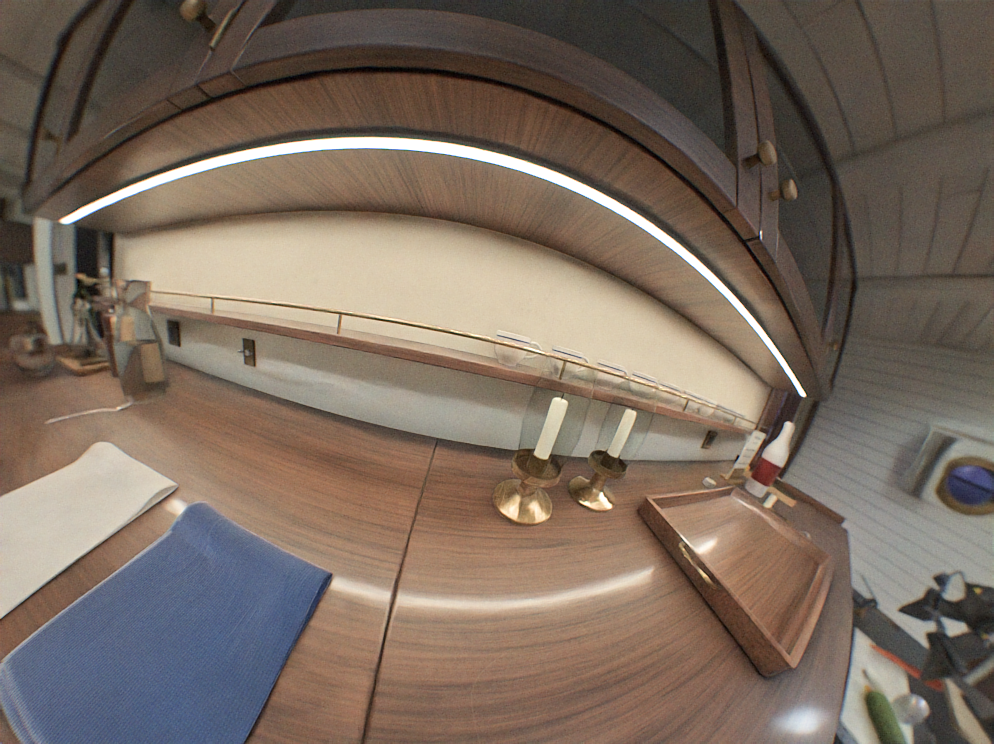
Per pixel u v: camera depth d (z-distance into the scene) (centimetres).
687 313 37.6
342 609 9.2
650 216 16.0
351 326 33.1
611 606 14.1
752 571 14.3
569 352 32.8
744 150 6.9
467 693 6.3
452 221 29.7
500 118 9.3
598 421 46.5
